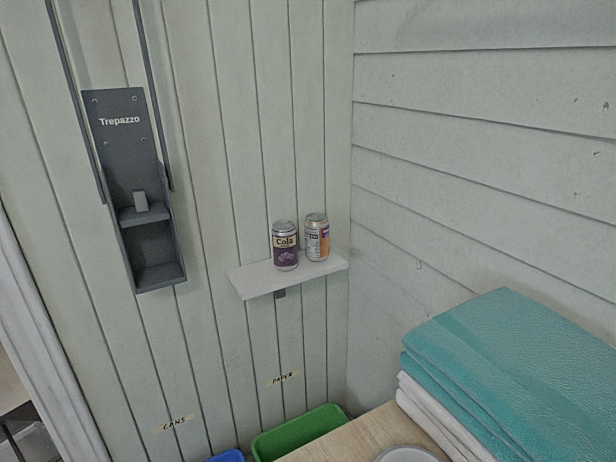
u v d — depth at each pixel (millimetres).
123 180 765
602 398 419
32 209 712
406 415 597
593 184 514
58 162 703
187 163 823
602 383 437
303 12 817
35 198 707
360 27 868
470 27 621
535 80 551
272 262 996
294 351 1211
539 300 629
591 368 461
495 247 679
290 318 1147
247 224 951
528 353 493
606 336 546
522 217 623
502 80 597
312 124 932
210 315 1002
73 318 828
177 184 828
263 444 1196
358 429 576
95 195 756
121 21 668
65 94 668
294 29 822
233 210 921
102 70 682
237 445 1253
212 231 912
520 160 601
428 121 757
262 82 832
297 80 870
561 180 551
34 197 706
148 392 999
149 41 700
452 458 514
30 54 624
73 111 684
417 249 873
